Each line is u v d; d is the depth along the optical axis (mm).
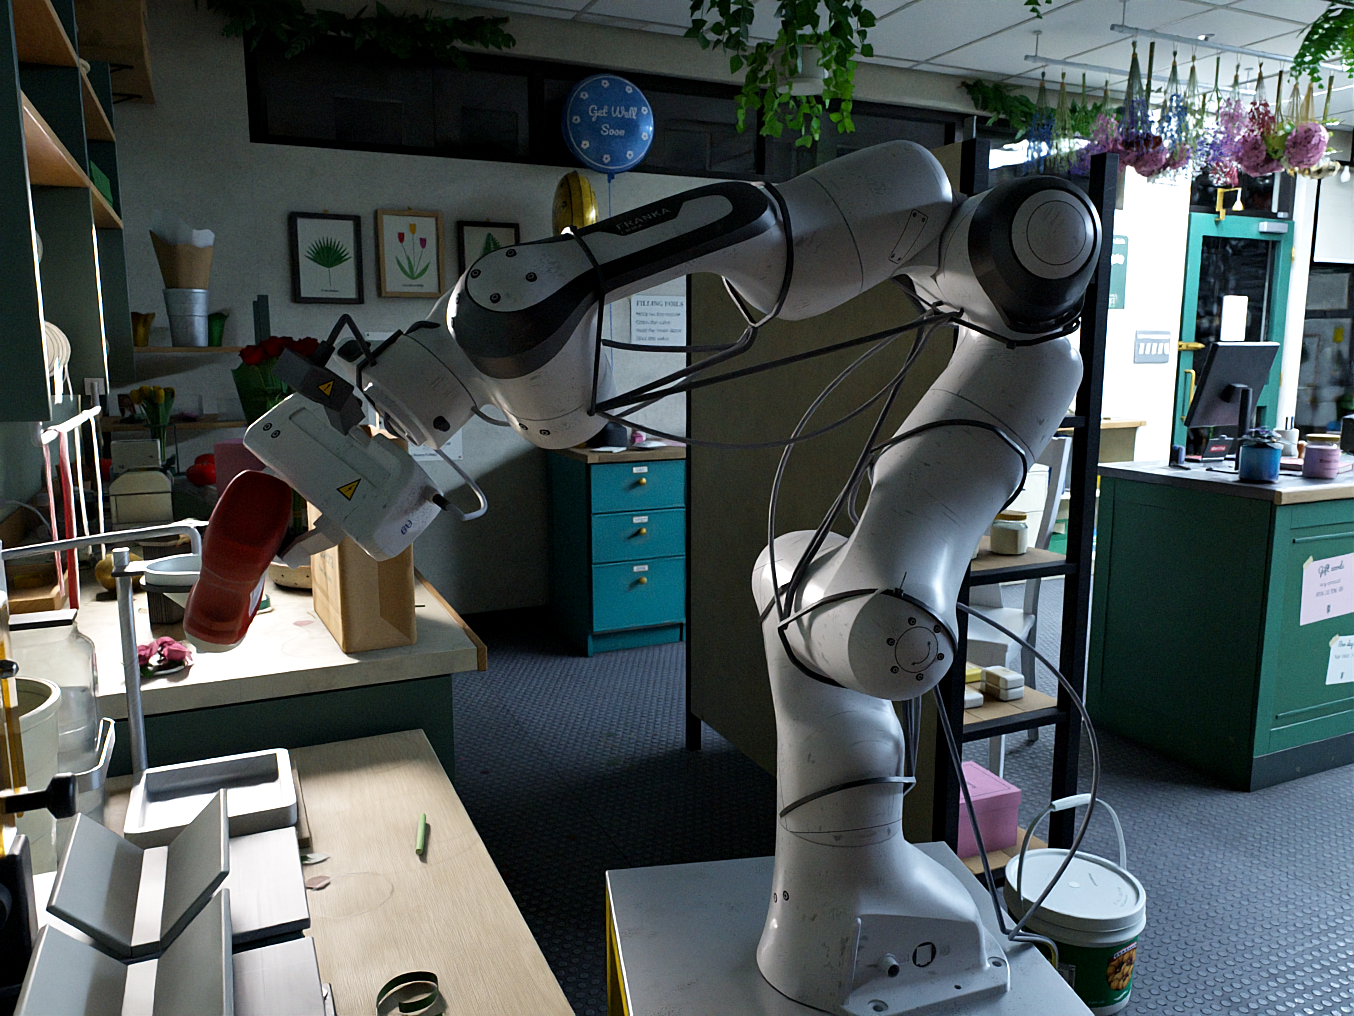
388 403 787
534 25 4337
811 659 816
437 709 1418
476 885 986
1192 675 3145
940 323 846
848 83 3843
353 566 1383
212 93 3859
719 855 2617
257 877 699
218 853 647
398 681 1397
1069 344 830
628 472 4202
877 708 869
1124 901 2008
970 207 805
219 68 3857
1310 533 2944
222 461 2784
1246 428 3197
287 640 1461
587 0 4152
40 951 540
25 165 1133
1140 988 2078
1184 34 4602
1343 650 3092
